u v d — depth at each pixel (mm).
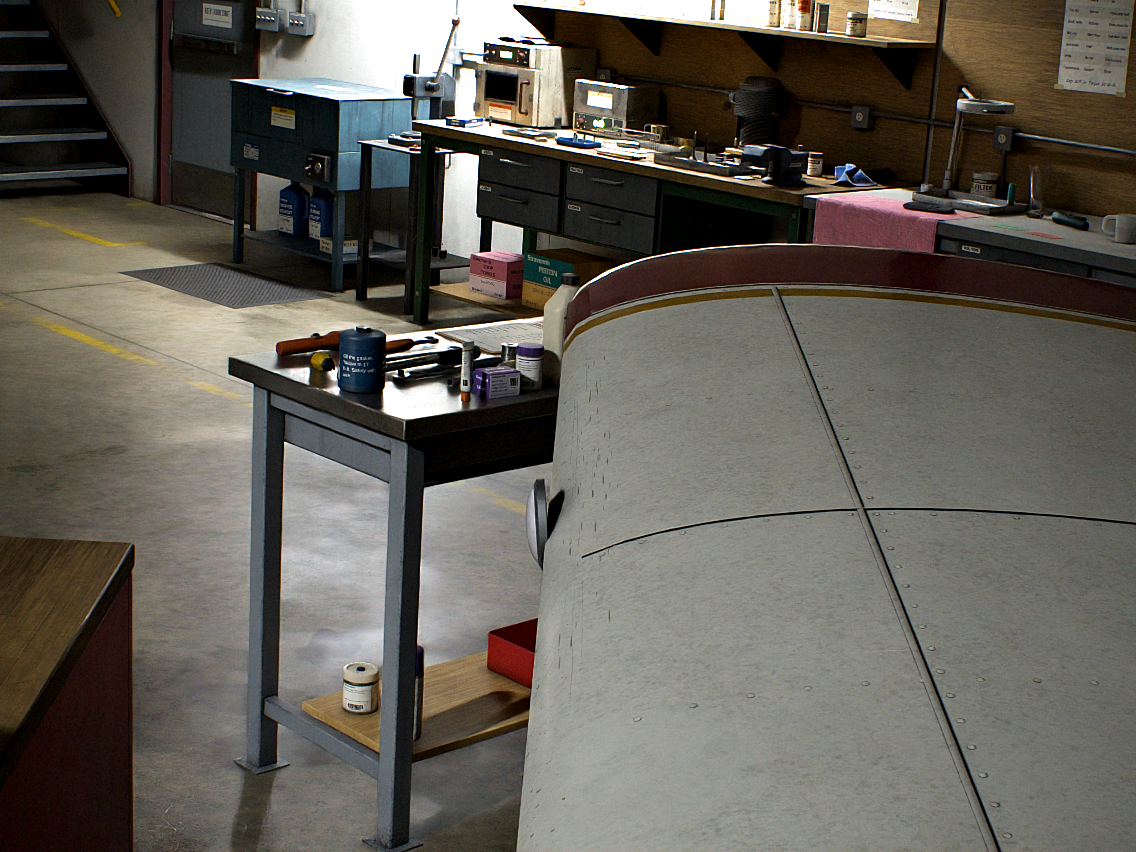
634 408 1914
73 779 2096
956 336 2088
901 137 7608
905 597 1461
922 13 7455
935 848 1142
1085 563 1535
